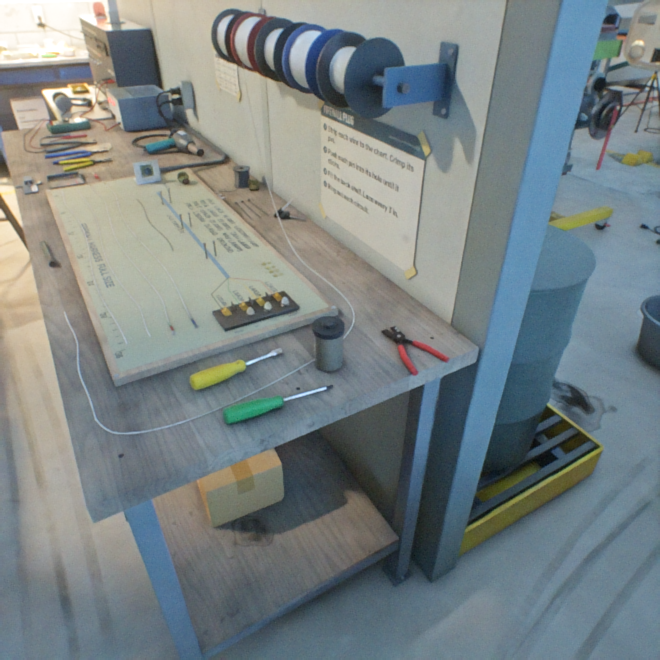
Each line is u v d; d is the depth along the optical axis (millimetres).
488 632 1446
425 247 1099
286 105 1464
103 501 737
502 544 1665
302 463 1647
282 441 872
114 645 1409
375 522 1477
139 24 2524
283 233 1458
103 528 1696
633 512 1767
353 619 1471
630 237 3536
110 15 2533
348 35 948
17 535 1673
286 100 1455
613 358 2453
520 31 754
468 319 1045
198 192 1657
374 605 1503
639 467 1925
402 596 1525
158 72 2546
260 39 1149
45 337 2541
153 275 1222
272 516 1490
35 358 2408
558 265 1399
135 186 1694
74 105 2567
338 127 1253
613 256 3305
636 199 4106
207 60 1907
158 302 1127
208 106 2046
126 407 889
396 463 1520
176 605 1044
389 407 1455
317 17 1200
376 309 1146
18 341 2512
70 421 861
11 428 2050
